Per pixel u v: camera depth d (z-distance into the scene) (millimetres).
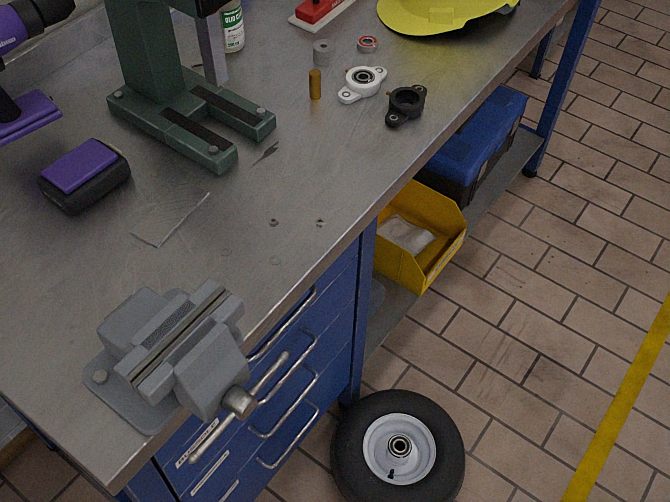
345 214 952
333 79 1139
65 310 847
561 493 1597
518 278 1986
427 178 1860
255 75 1144
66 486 1593
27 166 1003
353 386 1593
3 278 876
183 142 997
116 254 903
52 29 1126
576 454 1656
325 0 1235
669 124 2419
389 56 1181
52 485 1594
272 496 1585
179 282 876
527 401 1743
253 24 1236
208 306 709
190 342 679
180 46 1192
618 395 1756
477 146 1811
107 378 771
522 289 1962
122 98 1057
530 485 1608
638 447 1669
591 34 2757
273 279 880
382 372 1790
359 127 1065
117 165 957
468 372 1793
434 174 1830
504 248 2056
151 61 981
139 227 925
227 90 1072
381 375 1784
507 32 1230
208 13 833
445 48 1198
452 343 1847
